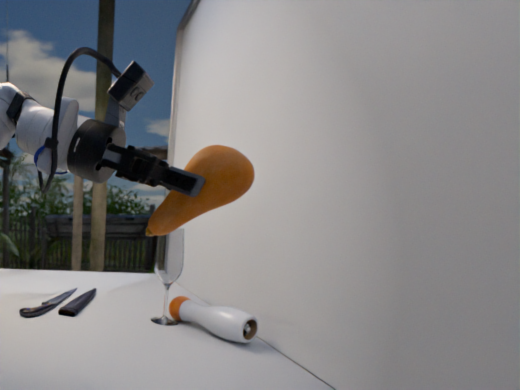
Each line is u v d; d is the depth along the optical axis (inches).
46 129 16.74
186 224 41.66
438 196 12.65
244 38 28.16
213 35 34.83
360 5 16.47
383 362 14.69
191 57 41.60
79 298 34.35
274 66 23.66
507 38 10.73
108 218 157.05
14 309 32.31
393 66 14.63
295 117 21.19
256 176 25.63
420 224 13.29
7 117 19.13
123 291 39.81
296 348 20.45
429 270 12.90
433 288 12.73
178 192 13.67
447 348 12.19
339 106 17.62
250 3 27.31
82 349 22.62
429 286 12.88
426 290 12.98
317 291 18.82
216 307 24.68
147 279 47.20
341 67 17.56
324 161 18.58
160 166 12.84
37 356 21.52
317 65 19.35
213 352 22.06
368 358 15.45
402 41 14.25
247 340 22.83
